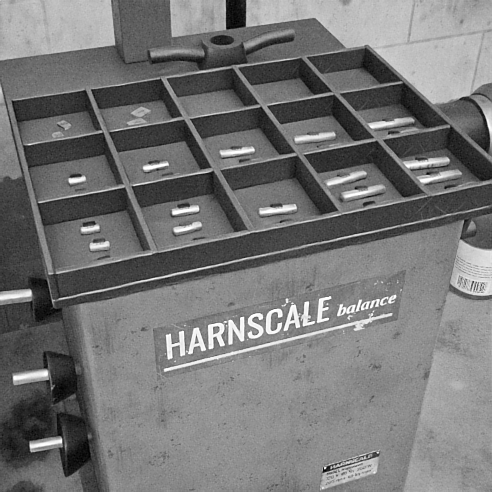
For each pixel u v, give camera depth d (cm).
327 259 98.0
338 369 111.7
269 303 99.1
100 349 94.4
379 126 109.1
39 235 85.3
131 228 92.1
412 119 110.3
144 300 92.1
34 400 177.9
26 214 176.3
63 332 194.6
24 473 162.9
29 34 152.9
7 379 182.7
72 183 98.4
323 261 98.0
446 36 185.2
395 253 101.4
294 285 98.8
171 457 111.1
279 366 107.1
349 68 123.8
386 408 121.3
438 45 186.0
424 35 183.0
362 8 173.5
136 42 123.4
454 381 182.9
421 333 113.1
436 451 167.7
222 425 110.6
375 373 115.1
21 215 176.0
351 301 104.0
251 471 119.4
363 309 105.7
